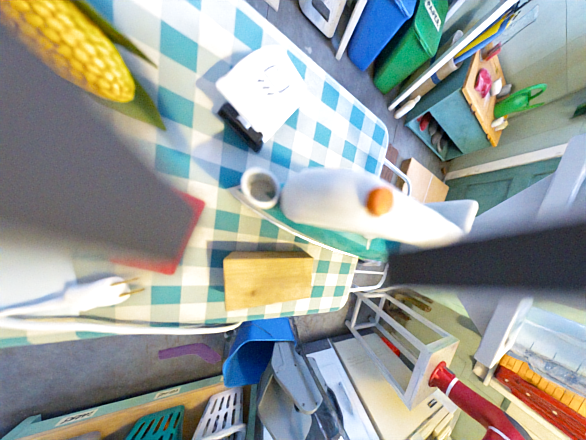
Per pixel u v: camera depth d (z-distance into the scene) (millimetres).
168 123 121
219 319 177
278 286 162
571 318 774
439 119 1160
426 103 1120
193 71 121
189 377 968
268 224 177
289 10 763
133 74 108
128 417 771
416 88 1064
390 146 1272
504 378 1088
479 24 669
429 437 884
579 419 834
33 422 674
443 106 1053
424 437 838
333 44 894
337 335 1561
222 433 771
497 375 1116
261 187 114
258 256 153
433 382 863
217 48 124
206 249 154
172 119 122
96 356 738
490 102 1064
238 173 151
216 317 174
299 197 77
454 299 1239
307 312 237
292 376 633
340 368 1161
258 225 172
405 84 1120
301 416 666
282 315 217
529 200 230
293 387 591
